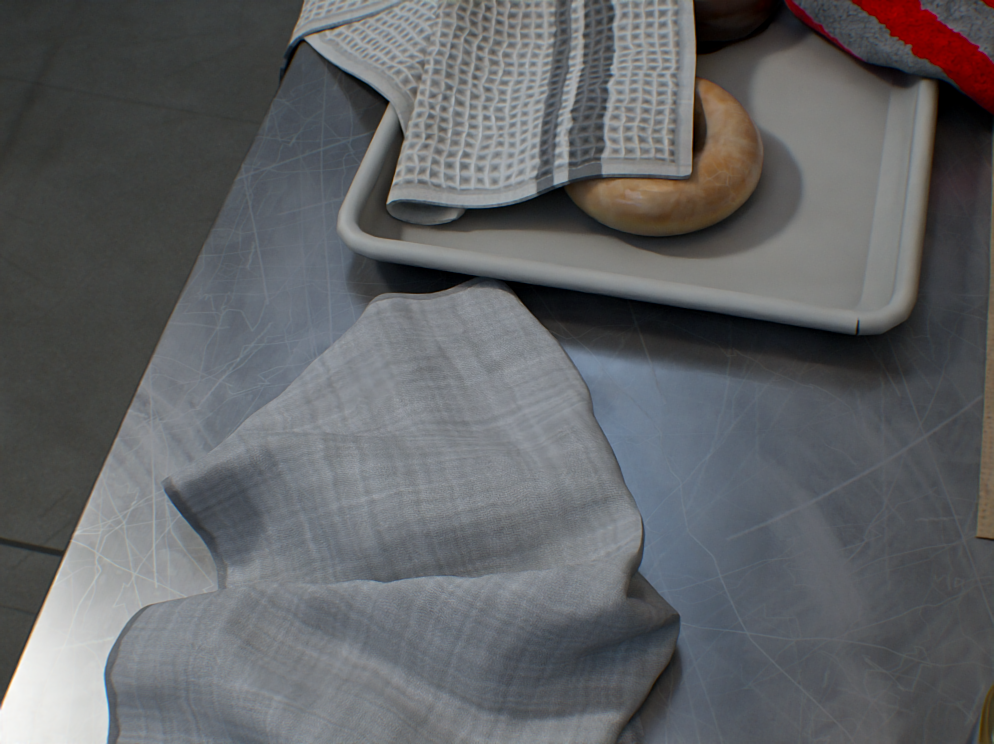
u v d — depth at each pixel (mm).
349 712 483
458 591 490
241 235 657
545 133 640
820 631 516
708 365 591
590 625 477
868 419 569
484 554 515
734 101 639
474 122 659
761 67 692
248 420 580
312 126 696
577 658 495
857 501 547
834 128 663
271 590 519
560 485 519
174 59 2149
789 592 526
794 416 573
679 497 555
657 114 630
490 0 700
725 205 615
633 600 479
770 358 591
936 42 641
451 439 548
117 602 547
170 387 608
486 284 610
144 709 511
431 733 491
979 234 622
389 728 482
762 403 578
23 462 1721
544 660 488
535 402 565
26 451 1730
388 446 537
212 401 601
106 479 582
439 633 493
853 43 671
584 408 550
